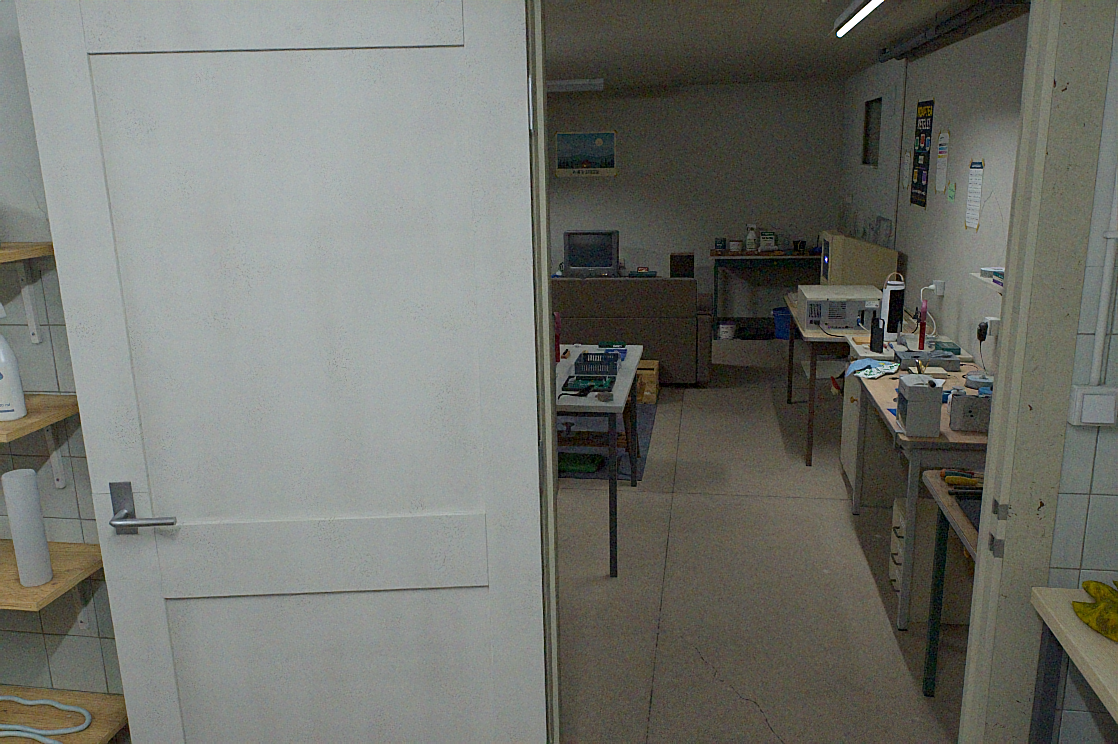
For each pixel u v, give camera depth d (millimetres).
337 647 1875
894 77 5965
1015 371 1648
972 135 4240
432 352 1731
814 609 3432
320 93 1609
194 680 1881
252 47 1575
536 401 1750
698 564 3829
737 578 3696
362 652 1879
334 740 1927
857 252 5539
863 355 4213
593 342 6647
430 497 1802
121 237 1656
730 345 8073
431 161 1644
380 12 1569
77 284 1662
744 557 3884
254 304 1695
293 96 1608
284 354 1721
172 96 1601
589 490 4698
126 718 2111
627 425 4814
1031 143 1577
